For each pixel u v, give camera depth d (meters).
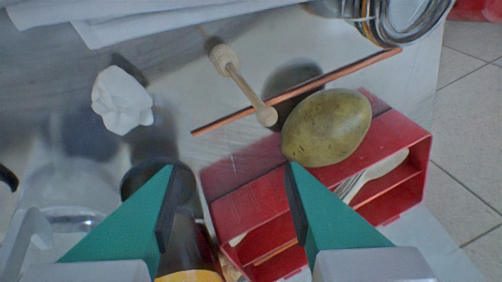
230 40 0.243
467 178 0.510
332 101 0.258
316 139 0.259
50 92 0.218
